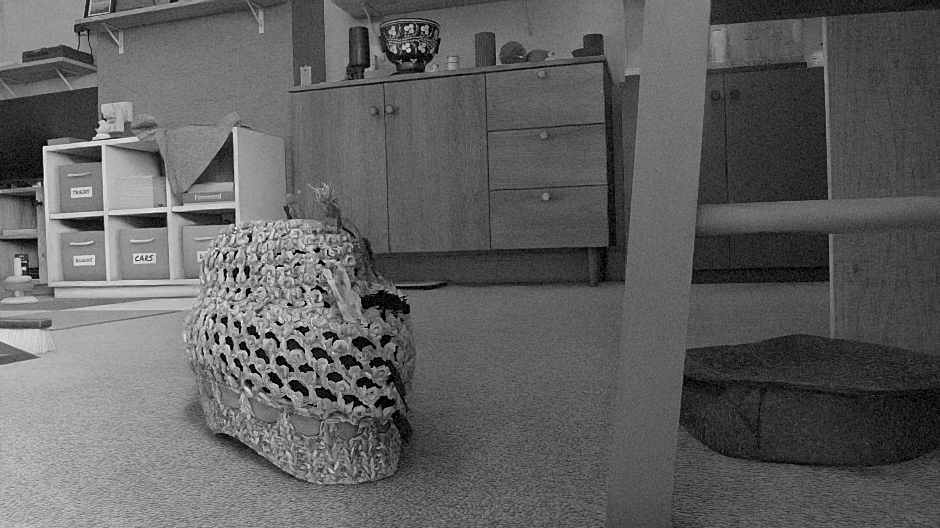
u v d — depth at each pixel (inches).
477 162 100.45
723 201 94.17
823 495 16.75
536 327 53.30
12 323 46.39
